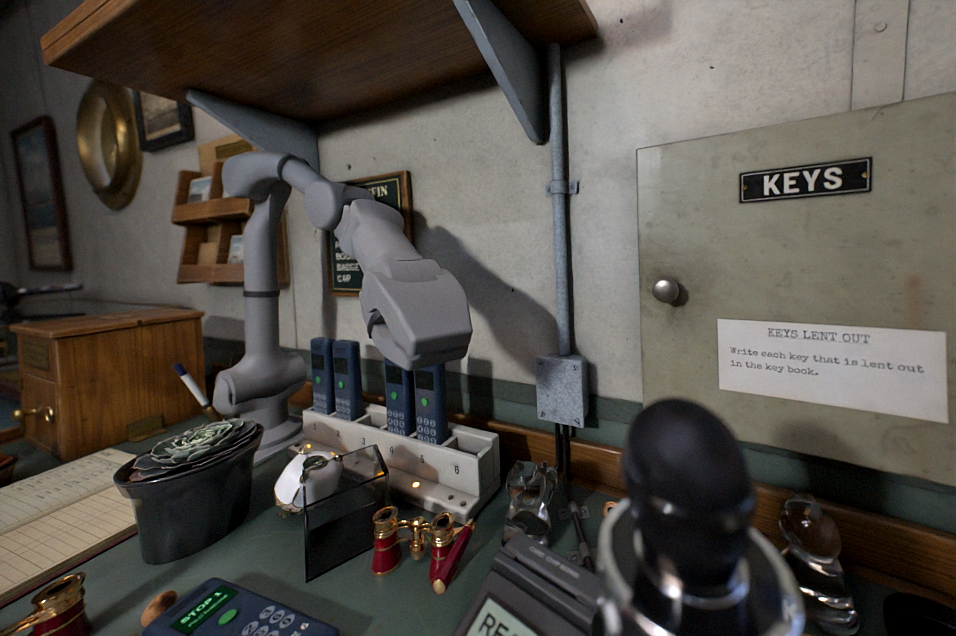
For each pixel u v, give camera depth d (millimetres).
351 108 656
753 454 411
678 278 359
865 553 361
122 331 673
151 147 1039
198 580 379
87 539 435
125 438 678
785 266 319
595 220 480
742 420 341
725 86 403
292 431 632
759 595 148
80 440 636
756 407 335
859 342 299
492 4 390
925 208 279
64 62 508
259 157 553
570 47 483
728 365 343
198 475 399
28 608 373
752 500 144
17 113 1584
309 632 299
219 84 562
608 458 474
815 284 310
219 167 840
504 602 266
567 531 406
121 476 407
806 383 317
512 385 552
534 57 480
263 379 609
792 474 396
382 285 332
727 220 337
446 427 488
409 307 320
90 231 1342
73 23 462
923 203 279
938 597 338
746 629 136
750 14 390
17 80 1547
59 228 1415
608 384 485
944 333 278
